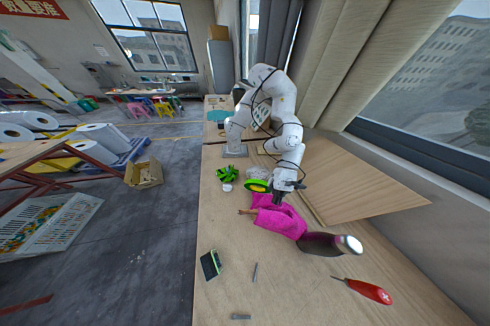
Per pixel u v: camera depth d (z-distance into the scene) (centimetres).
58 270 83.0
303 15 61.1
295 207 52.9
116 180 148.0
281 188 40.5
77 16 300.6
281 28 61.3
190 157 189.2
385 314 30.2
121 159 162.3
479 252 28.1
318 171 53.9
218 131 112.5
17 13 281.2
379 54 28.3
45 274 81.3
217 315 29.4
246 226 46.0
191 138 238.5
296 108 51.9
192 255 91.6
